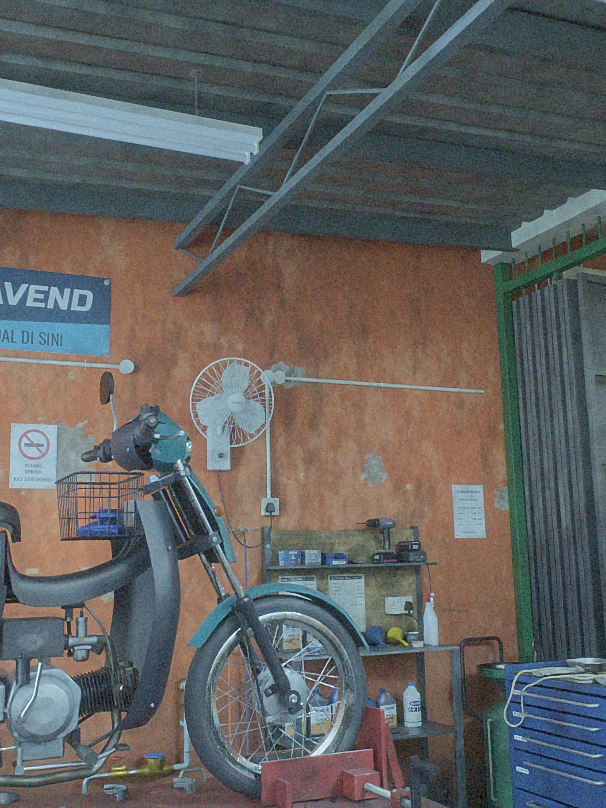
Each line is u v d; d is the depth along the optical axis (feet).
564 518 16.219
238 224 14.867
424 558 15.643
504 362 17.721
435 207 15.644
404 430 16.691
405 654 15.921
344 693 8.536
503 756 14.808
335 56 10.526
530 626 16.851
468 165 13.199
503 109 12.259
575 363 16.252
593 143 13.680
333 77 10.039
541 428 16.915
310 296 16.338
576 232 16.489
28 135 12.019
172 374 14.994
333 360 16.314
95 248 14.806
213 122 10.259
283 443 15.625
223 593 8.465
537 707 12.153
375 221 16.011
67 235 14.646
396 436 16.597
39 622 7.409
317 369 16.146
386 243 17.226
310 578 15.288
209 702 7.932
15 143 12.145
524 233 16.900
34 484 13.763
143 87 10.921
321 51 10.429
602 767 10.489
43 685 7.133
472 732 16.218
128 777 13.627
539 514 16.837
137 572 7.764
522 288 17.599
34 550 13.612
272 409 14.787
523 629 16.788
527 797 11.644
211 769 7.880
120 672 7.597
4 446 13.685
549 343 16.831
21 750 6.926
